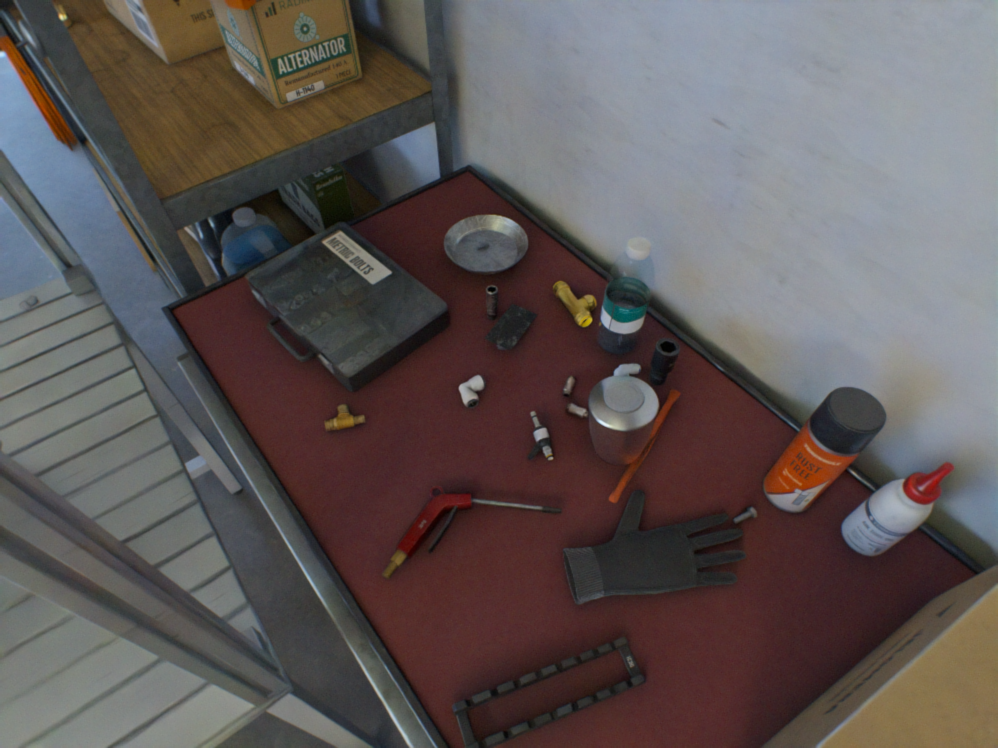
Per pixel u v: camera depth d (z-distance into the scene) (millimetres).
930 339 714
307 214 1632
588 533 800
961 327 678
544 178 1155
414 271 1091
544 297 1051
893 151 642
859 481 842
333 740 1085
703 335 1023
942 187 623
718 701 684
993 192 589
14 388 1020
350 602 744
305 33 1093
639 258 821
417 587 760
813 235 766
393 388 940
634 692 689
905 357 751
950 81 572
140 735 721
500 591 757
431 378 951
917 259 679
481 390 937
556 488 839
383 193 1839
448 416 909
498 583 763
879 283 729
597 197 1061
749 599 749
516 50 1035
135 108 1155
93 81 823
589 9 867
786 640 721
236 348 989
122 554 446
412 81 1206
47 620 799
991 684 512
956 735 490
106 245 2564
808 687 691
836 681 695
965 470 763
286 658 1608
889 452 842
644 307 887
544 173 1147
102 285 2425
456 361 970
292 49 1096
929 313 699
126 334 1295
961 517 802
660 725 670
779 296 856
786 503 804
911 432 798
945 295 675
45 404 1000
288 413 914
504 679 698
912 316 717
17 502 330
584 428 895
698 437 885
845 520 793
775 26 674
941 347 708
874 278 731
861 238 718
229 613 805
